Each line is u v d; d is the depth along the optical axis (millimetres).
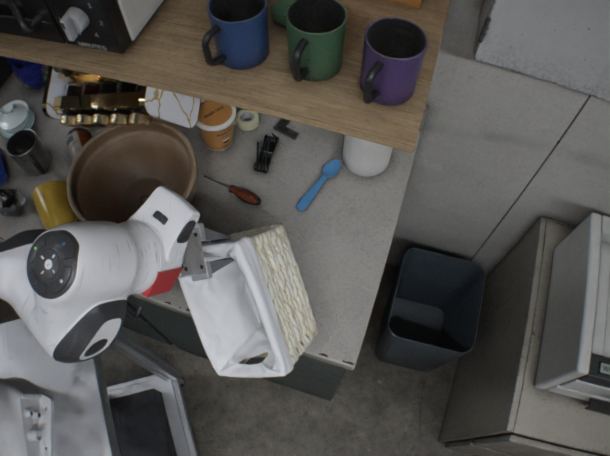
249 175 1153
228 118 1099
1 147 1207
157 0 759
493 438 1226
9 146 1103
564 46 711
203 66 725
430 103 1142
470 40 941
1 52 770
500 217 1456
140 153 1124
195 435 1738
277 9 734
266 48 710
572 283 1109
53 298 464
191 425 1754
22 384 881
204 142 1170
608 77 726
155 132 1094
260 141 1195
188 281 843
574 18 661
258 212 1110
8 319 1933
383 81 641
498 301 1555
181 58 734
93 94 1032
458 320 1696
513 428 1109
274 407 1785
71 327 504
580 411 1117
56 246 466
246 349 890
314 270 1047
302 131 1207
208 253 788
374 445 1716
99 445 865
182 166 1091
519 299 1347
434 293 1835
